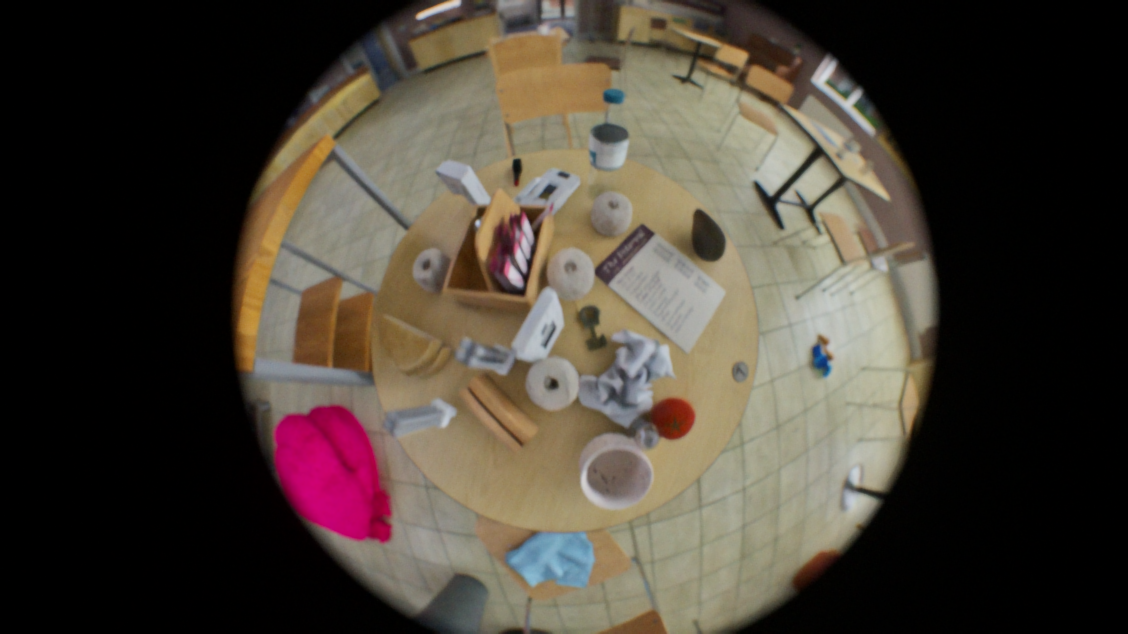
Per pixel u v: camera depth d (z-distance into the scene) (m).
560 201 0.393
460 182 0.291
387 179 1.447
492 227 0.258
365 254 1.213
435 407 0.260
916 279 0.944
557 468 0.287
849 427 0.900
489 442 0.294
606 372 0.304
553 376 0.280
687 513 0.828
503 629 0.511
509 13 3.493
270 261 0.140
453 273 0.310
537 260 0.310
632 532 0.602
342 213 1.355
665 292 0.364
